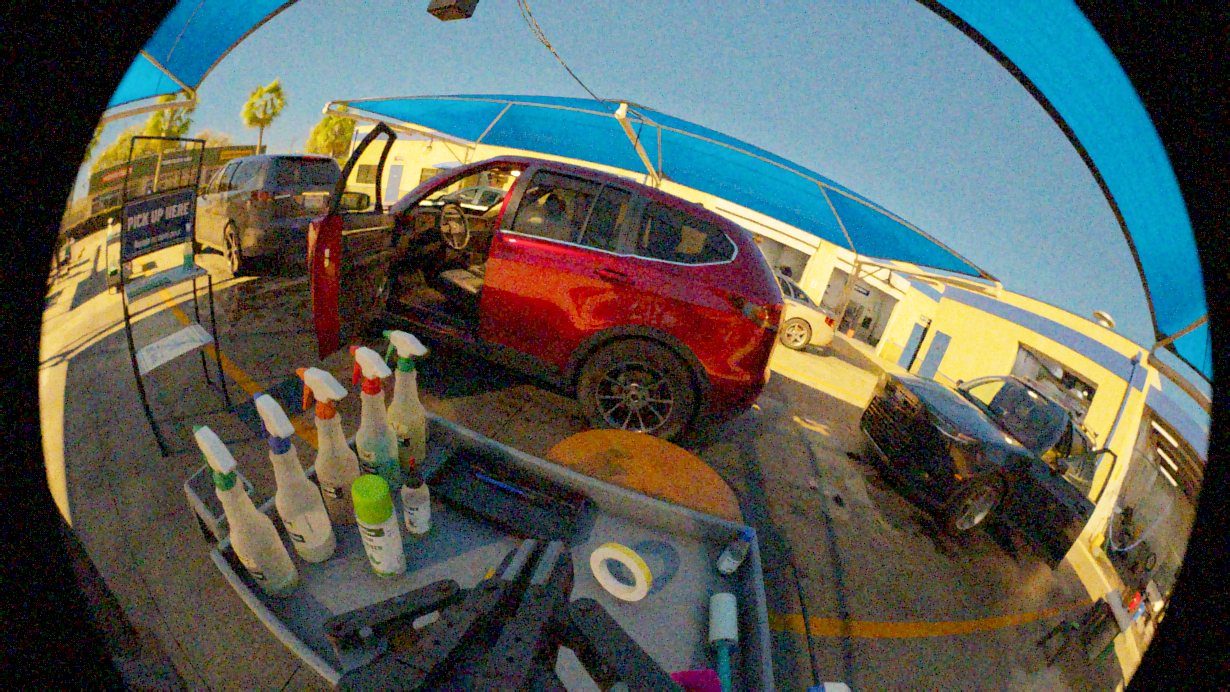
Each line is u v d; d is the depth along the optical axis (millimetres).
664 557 715
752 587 620
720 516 1271
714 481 1466
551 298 2064
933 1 482
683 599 624
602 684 91
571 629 107
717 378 2083
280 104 12728
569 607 111
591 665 102
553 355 2204
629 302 1994
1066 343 4029
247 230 2447
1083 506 1148
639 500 768
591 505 797
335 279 1389
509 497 742
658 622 564
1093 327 3077
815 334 7050
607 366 2150
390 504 434
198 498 578
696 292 1938
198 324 1071
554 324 2119
